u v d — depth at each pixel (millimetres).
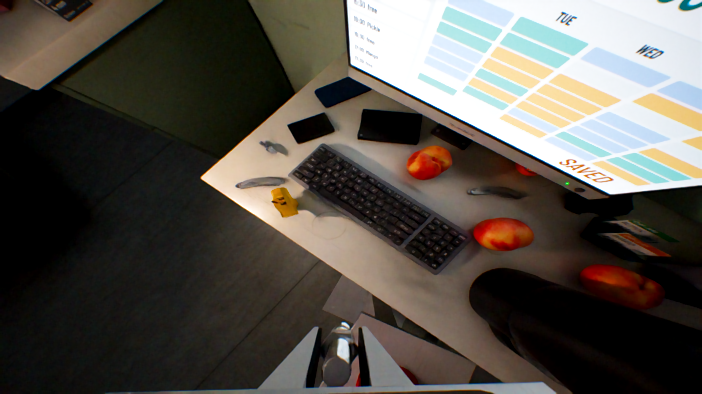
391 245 395
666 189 231
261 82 767
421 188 429
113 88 475
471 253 399
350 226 418
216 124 752
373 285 393
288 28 565
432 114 338
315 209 427
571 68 180
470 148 444
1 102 1254
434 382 467
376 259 403
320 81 492
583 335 194
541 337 226
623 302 320
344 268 401
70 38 376
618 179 253
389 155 447
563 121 227
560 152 265
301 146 458
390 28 242
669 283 351
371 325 496
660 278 362
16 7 386
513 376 355
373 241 410
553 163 288
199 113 674
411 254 390
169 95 571
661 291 304
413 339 487
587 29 154
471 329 372
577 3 145
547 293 262
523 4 161
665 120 176
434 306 382
